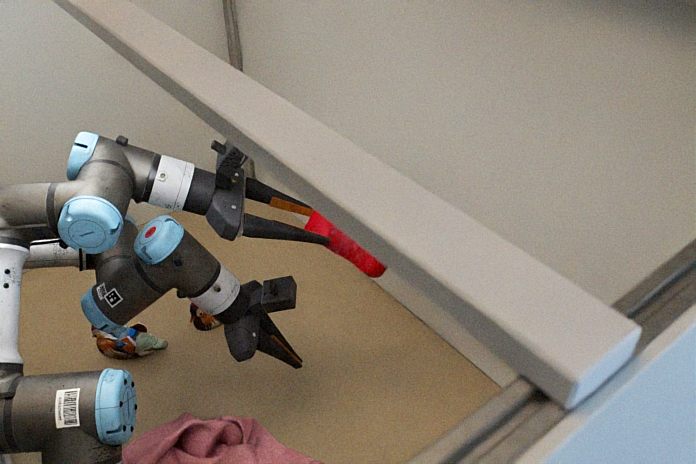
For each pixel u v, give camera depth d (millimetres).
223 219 732
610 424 212
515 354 201
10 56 1082
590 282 806
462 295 213
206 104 331
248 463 910
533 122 778
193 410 1028
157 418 1016
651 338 217
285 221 1437
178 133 1376
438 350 1125
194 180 745
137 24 426
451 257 227
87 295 762
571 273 827
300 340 1148
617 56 651
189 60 374
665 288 241
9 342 616
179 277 758
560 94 729
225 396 1050
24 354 1126
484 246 232
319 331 1165
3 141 1147
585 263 800
